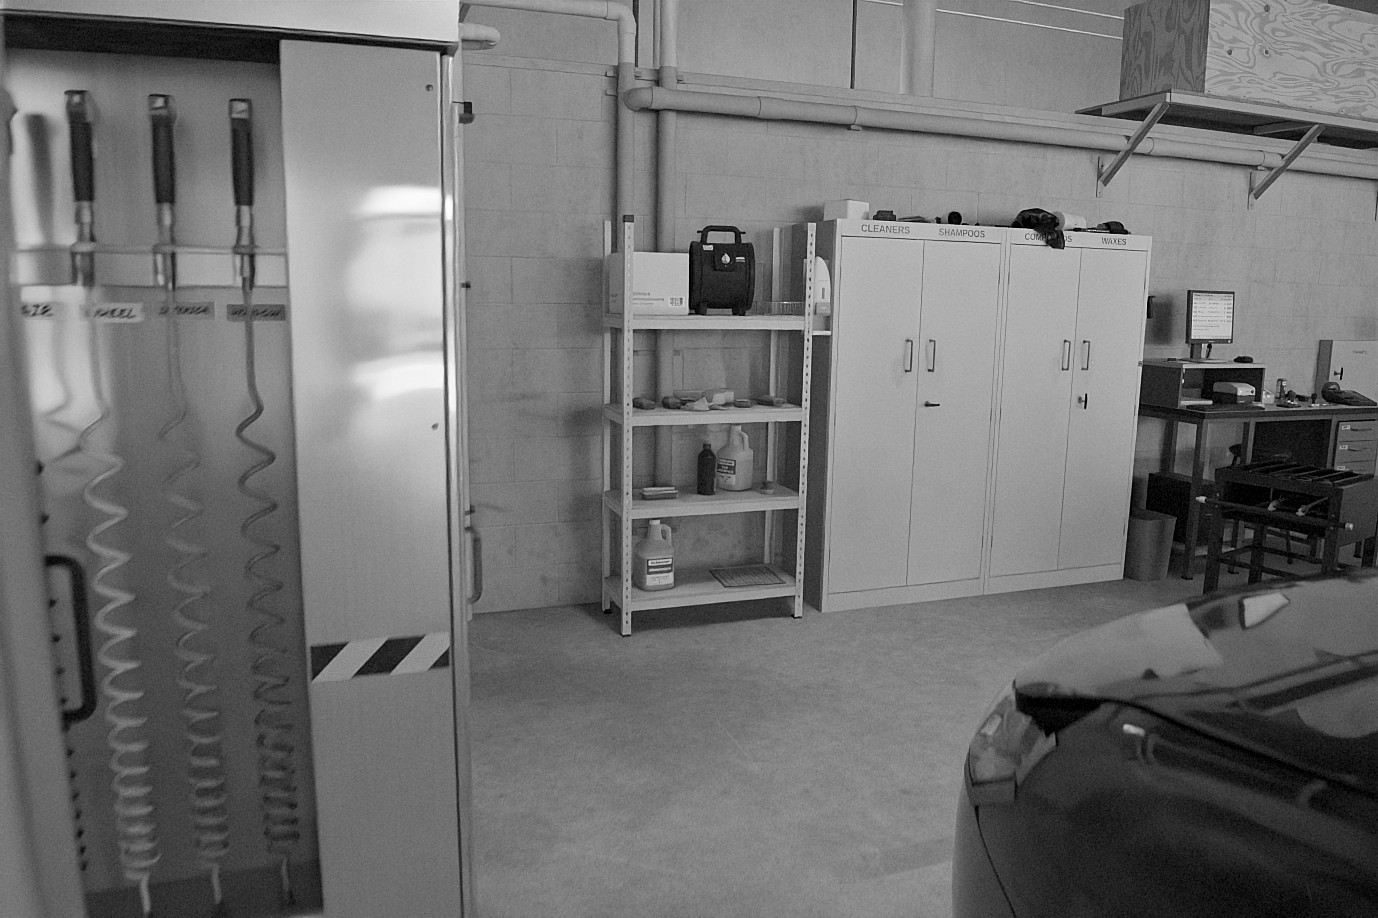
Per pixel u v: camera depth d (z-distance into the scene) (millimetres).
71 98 1076
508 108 4180
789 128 4629
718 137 4518
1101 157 5259
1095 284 4821
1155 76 5238
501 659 3925
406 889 1357
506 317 4318
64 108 1083
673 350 4526
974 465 4739
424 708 1326
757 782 2963
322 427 1225
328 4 1126
